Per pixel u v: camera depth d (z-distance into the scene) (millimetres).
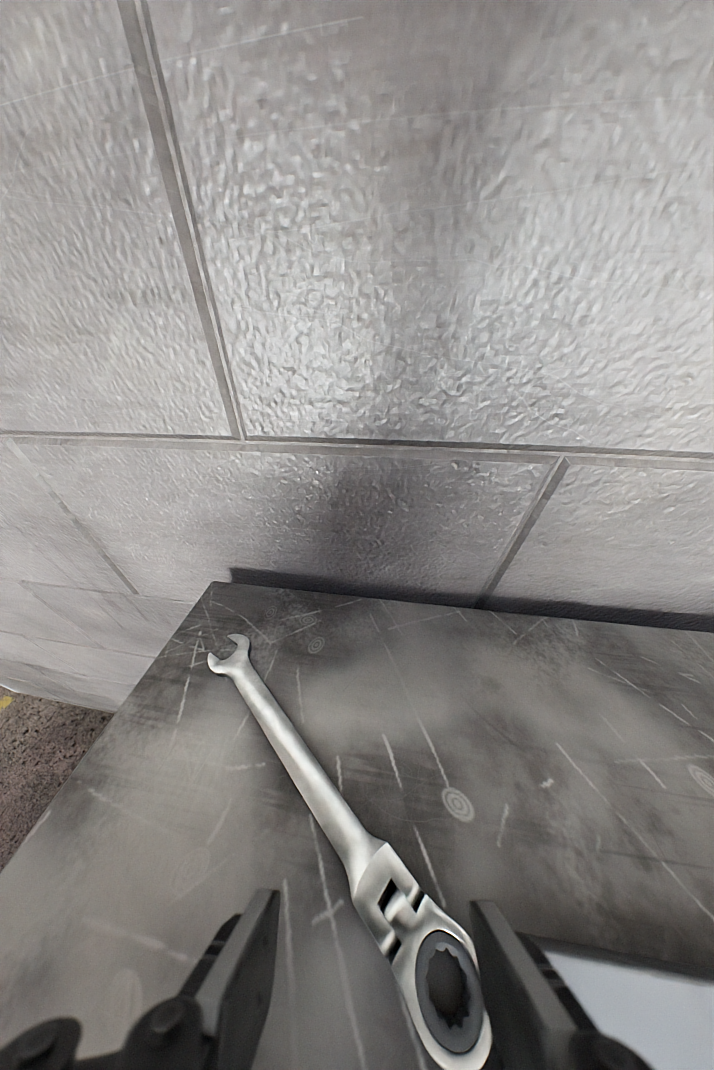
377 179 88
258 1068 70
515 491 156
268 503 190
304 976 81
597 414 124
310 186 92
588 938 86
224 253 106
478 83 74
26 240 112
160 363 138
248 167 91
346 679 159
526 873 98
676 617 204
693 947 83
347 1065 70
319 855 103
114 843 105
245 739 135
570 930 87
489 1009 58
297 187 92
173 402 151
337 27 71
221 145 88
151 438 173
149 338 131
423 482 161
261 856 103
